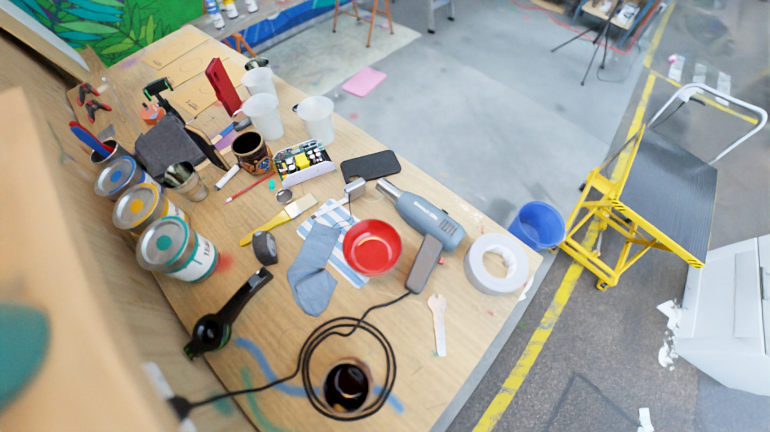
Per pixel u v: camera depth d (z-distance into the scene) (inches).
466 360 19.10
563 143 77.15
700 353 43.85
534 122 81.25
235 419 16.37
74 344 5.30
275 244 22.93
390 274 22.24
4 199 7.33
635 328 51.57
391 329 20.19
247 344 19.52
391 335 19.99
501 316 20.57
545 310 54.17
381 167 26.90
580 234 62.62
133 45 66.84
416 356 19.28
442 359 19.16
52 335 5.37
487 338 19.81
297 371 18.45
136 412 4.74
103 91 35.67
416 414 17.44
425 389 18.21
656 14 101.94
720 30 129.27
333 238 23.51
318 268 22.46
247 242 23.18
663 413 43.36
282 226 24.30
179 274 19.08
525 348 50.69
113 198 20.94
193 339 17.70
